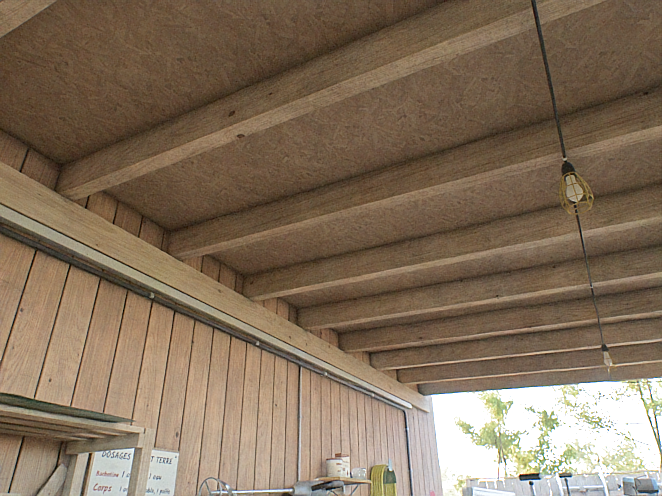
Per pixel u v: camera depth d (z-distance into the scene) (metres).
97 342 1.954
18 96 1.662
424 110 1.675
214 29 1.409
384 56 1.340
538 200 2.142
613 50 1.440
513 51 1.451
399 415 4.555
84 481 1.759
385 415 4.281
